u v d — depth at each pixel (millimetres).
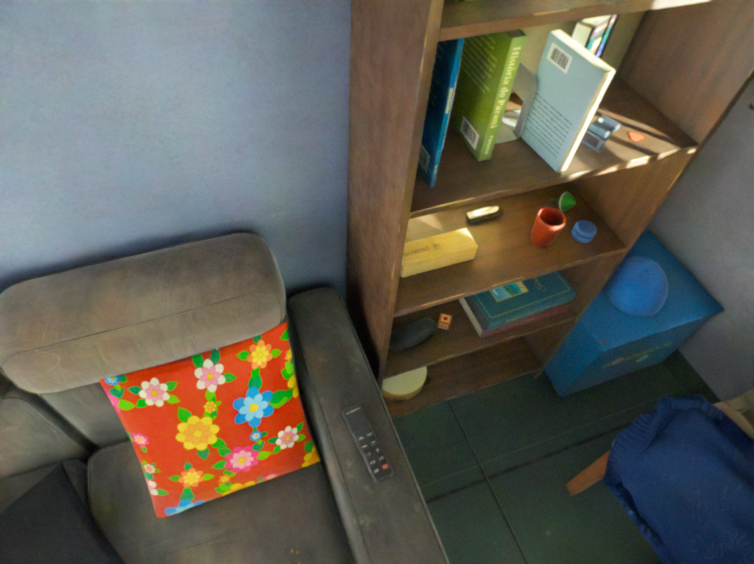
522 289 1458
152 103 851
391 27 699
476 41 856
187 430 1040
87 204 961
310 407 1288
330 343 1249
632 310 1563
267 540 1120
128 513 1145
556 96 879
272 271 1022
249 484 1158
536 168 945
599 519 1575
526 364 1791
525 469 1662
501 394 1824
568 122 874
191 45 800
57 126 827
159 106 860
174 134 910
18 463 1202
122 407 1015
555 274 1496
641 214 1194
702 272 1662
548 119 915
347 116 1009
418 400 1692
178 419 1028
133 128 874
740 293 1553
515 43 770
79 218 979
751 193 1445
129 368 992
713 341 1688
